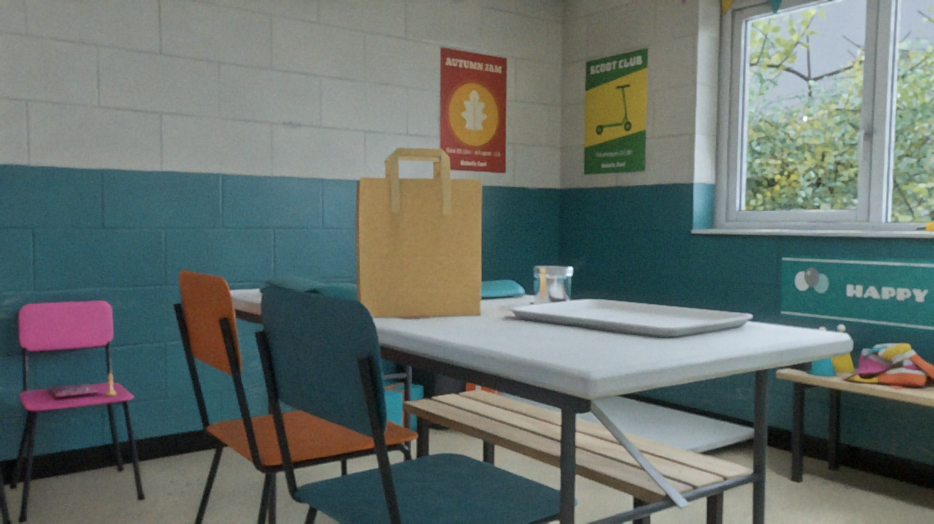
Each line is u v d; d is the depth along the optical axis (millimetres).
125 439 3072
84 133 2934
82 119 2928
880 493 2815
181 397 3190
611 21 4030
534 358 1195
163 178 3106
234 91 3257
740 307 3470
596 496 2738
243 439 1791
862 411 3058
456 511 1356
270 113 3352
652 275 3858
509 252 4175
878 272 2993
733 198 3684
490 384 1323
